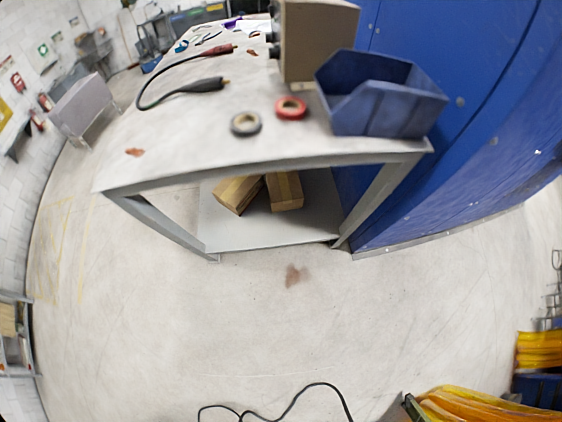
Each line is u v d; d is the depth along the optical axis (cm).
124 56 237.6
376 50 51.6
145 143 35.4
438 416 55.3
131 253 110.7
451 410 54.6
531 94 10.4
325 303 101.2
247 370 84.2
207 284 105.0
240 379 81.5
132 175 31.8
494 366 61.7
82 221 119.6
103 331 83.8
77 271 100.2
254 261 111.4
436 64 30.1
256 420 68.9
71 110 106.9
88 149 149.2
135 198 42.1
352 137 35.0
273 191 93.0
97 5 105.5
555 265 84.1
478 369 66.0
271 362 86.8
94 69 201.7
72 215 121.9
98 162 148.5
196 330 93.0
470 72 21.6
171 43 242.5
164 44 232.0
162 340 88.1
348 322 96.0
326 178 109.2
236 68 47.8
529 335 60.5
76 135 125.7
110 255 108.9
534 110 12.9
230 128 36.1
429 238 115.3
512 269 97.7
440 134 37.0
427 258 109.9
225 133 35.5
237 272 108.6
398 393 72.2
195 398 73.1
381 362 83.7
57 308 81.8
